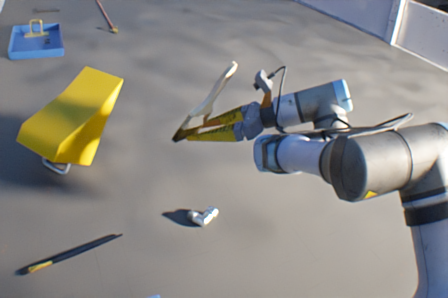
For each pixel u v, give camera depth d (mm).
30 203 669
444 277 286
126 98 1107
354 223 649
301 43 1664
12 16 1802
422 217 328
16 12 1870
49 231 608
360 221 653
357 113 1074
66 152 707
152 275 540
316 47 1624
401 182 337
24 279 501
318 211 688
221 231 641
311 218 670
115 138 910
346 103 590
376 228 631
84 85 849
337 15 2131
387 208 682
